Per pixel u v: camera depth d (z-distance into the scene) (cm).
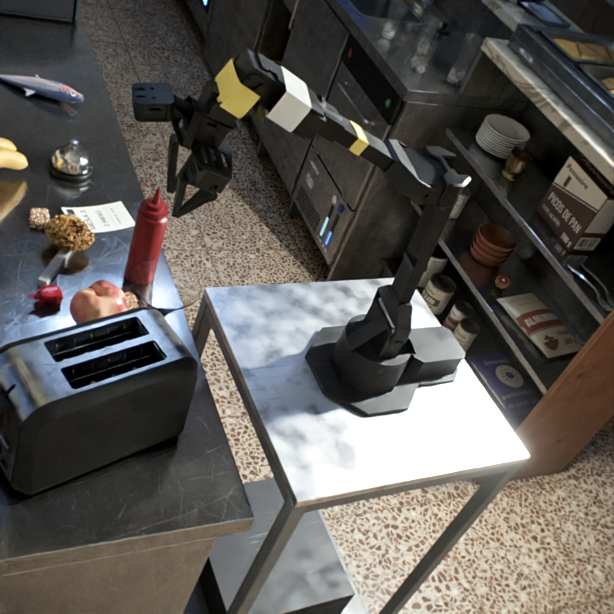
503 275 264.8
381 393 136.4
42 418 98.1
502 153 257.3
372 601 213.8
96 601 118.4
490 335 288.6
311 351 138.9
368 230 290.2
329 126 98.5
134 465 116.7
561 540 248.9
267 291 148.7
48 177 160.2
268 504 188.0
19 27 200.7
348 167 284.0
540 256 267.1
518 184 250.0
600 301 212.9
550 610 228.7
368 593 215.1
